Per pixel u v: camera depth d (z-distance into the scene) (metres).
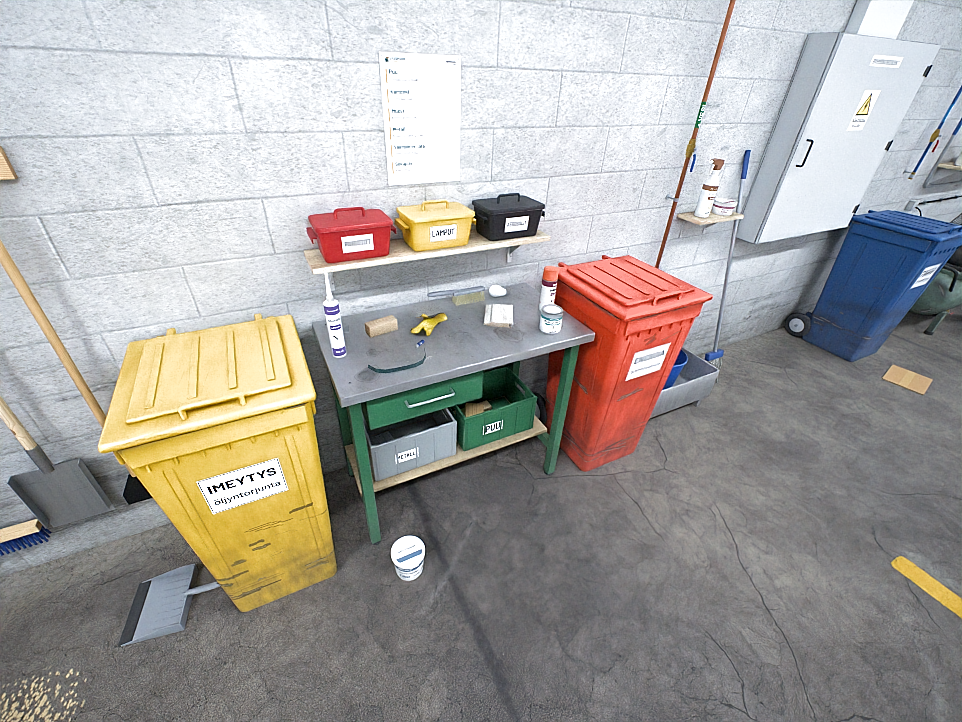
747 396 2.937
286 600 1.726
